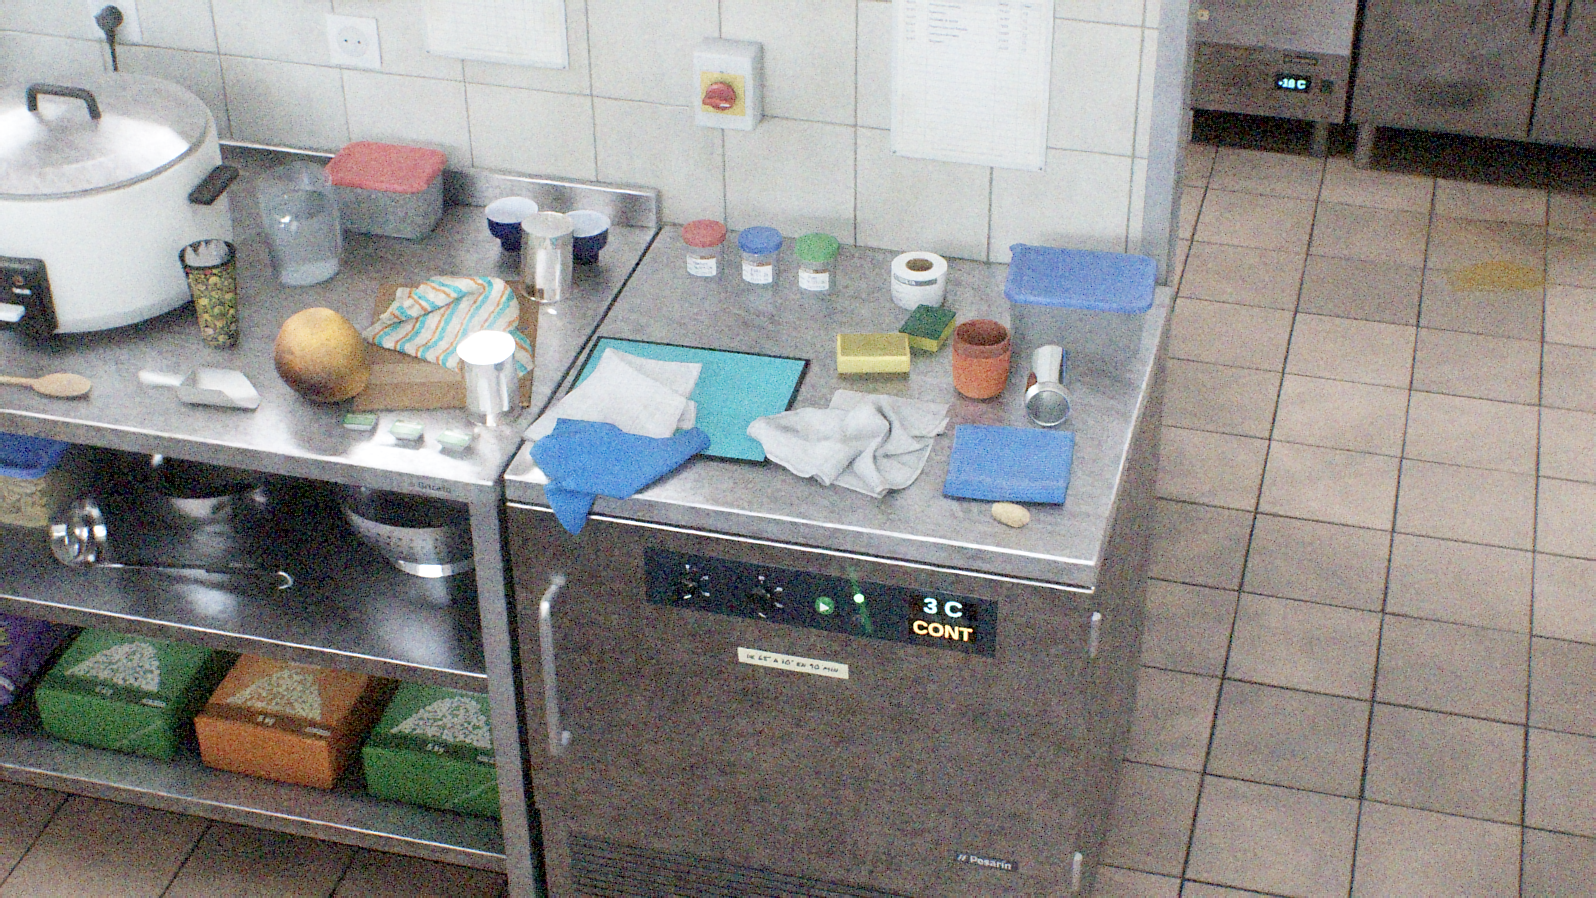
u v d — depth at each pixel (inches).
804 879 138.93
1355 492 186.04
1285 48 222.56
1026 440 128.39
